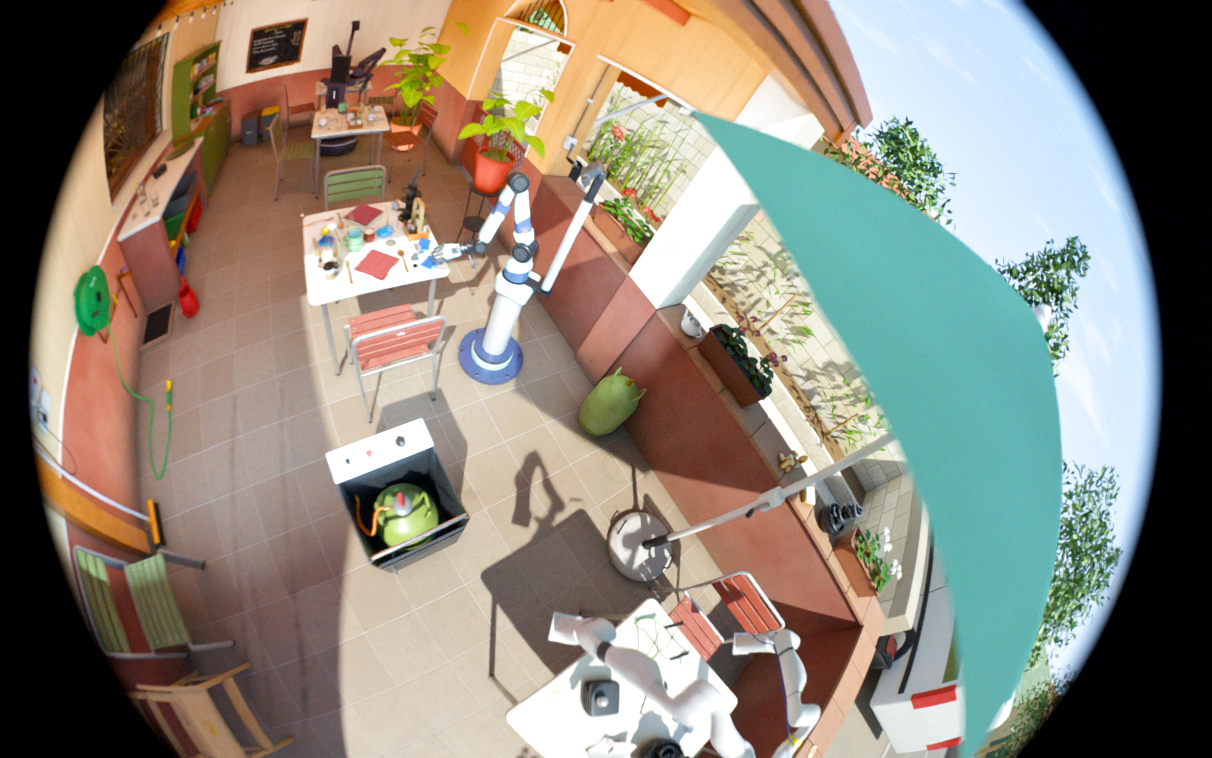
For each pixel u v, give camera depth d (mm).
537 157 2539
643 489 2476
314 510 1450
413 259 1744
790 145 569
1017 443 220
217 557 954
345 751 718
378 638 1253
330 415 1771
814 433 3516
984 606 125
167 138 845
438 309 2555
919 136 2909
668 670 1133
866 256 415
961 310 381
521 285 1927
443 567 1642
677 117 3962
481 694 1301
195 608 679
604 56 1750
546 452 2320
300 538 1326
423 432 1279
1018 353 323
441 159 3771
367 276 1553
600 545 2108
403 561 1220
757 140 565
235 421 1395
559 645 1639
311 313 2020
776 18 551
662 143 4289
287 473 1461
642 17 1433
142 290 984
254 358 1640
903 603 1507
